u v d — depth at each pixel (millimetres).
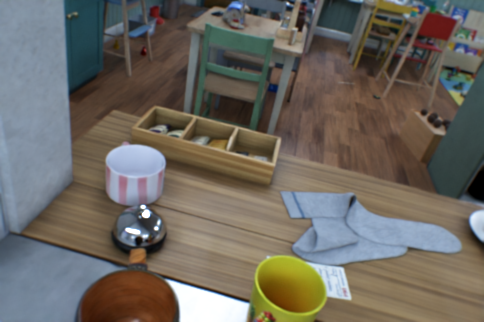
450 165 2563
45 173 604
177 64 3835
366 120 3505
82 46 2800
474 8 5404
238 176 803
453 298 627
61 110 601
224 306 537
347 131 3235
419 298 614
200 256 605
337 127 3266
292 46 2329
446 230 776
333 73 4499
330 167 905
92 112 2738
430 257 701
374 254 677
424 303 607
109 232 613
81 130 2517
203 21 2448
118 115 931
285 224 706
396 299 604
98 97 2945
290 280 477
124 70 3471
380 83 4501
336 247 665
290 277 475
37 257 549
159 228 590
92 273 543
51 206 638
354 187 851
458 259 711
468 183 2316
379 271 648
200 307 529
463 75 5470
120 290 467
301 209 747
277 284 483
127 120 919
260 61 2930
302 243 658
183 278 564
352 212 767
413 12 4084
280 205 750
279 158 898
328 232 680
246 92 2372
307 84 4025
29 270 529
